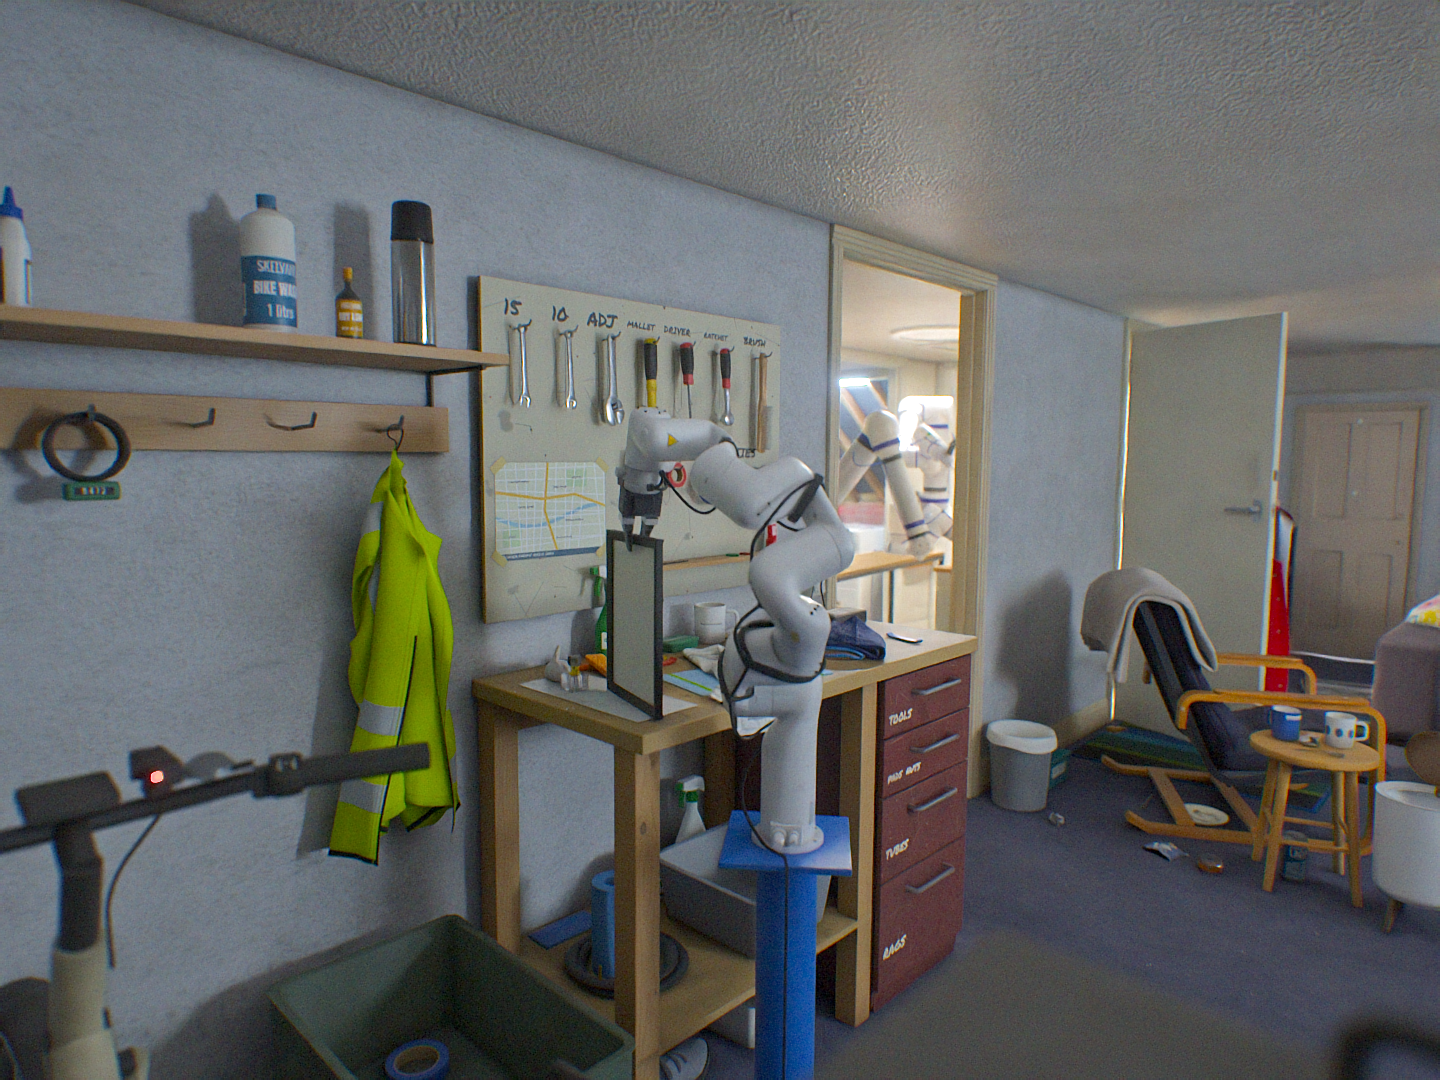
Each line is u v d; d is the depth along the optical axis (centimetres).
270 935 165.2
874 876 216.5
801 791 153.5
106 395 139.5
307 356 152.7
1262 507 393.7
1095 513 436.0
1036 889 284.6
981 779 365.2
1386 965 243.2
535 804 206.5
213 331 129.6
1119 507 454.0
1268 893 283.0
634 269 216.8
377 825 163.2
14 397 131.4
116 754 145.5
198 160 148.1
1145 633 368.9
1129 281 354.9
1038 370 380.0
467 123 182.5
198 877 155.7
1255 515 396.1
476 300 186.7
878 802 214.3
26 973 138.8
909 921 226.5
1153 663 378.7
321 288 163.8
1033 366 376.3
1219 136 194.3
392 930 182.8
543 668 201.9
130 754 91.4
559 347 198.7
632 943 161.0
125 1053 94.2
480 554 191.5
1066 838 322.8
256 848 162.3
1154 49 153.2
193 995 156.4
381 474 174.5
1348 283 355.8
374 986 169.6
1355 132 191.4
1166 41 150.2
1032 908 272.6
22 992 107.7
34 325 117.0
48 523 136.9
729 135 195.8
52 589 137.8
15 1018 102.6
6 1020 103.0
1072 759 407.3
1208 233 278.2
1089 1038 32.8
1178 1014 34.2
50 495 136.8
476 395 188.2
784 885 154.0
